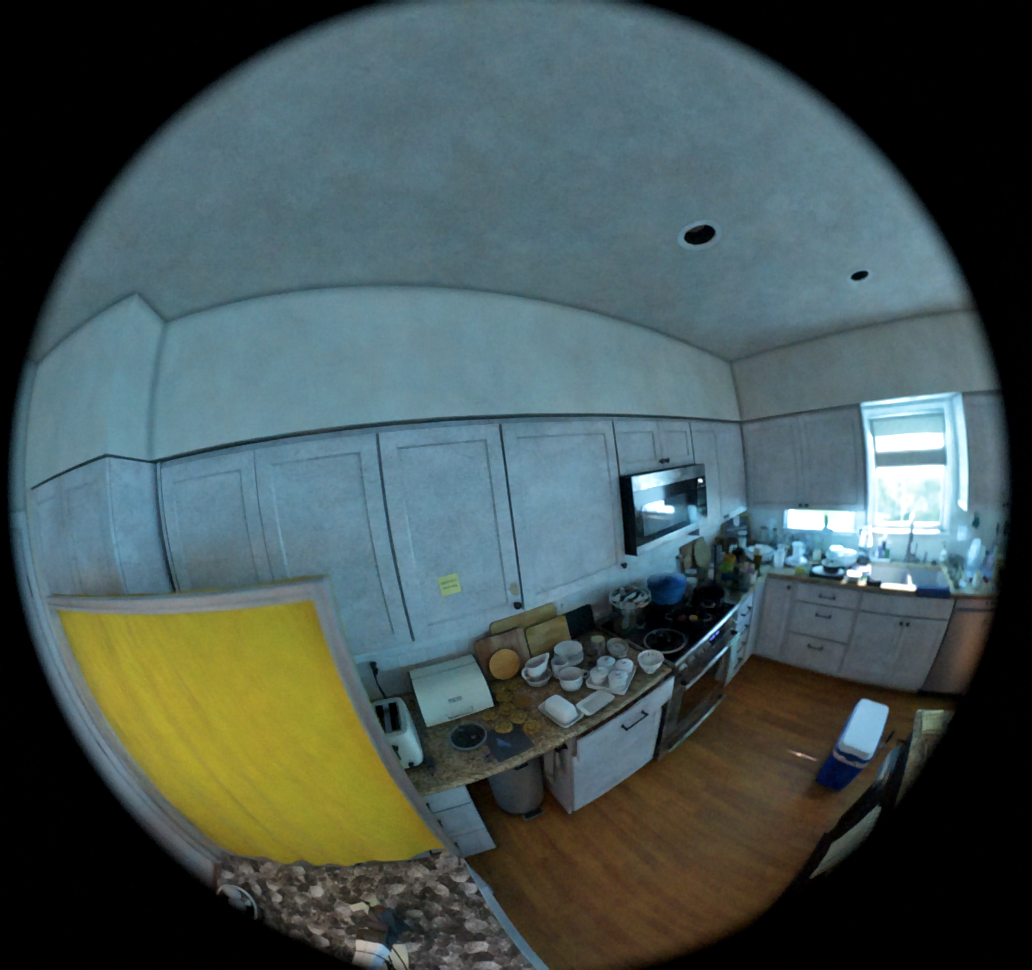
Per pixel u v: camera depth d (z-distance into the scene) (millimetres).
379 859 367
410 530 977
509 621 1440
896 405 845
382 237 650
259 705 346
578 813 961
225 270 480
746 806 581
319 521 844
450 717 983
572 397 1245
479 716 1041
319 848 287
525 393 1145
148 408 488
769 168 257
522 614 1476
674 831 647
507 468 1129
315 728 392
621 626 1494
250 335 692
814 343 1288
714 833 517
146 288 288
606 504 1353
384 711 863
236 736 298
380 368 908
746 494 2135
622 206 600
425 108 245
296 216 439
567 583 1247
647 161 402
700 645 1215
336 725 420
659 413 1514
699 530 1727
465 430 1060
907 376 602
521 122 316
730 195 435
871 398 950
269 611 386
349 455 892
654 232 704
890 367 727
